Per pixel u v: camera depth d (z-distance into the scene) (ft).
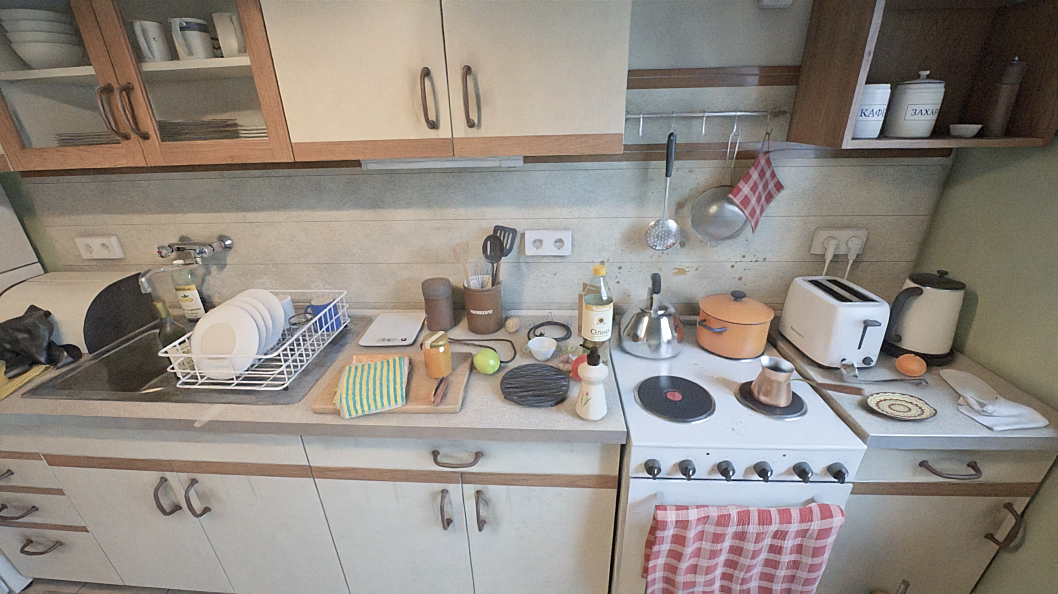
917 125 3.257
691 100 3.888
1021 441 2.850
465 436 3.139
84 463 3.746
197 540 4.081
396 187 4.389
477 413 3.249
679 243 4.429
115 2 2.992
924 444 2.909
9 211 4.576
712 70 3.776
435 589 4.132
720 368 3.825
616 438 3.056
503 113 3.120
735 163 4.081
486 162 3.464
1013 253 3.423
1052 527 3.118
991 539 3.359
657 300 3.843
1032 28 3.150
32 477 3.884
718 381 3.643
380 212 4.507
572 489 3.472
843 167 4.029
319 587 4.249
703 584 3.162
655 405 3.329
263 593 4.362
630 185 4.229
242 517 3.893
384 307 4.964
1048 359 3.166
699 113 3.807
